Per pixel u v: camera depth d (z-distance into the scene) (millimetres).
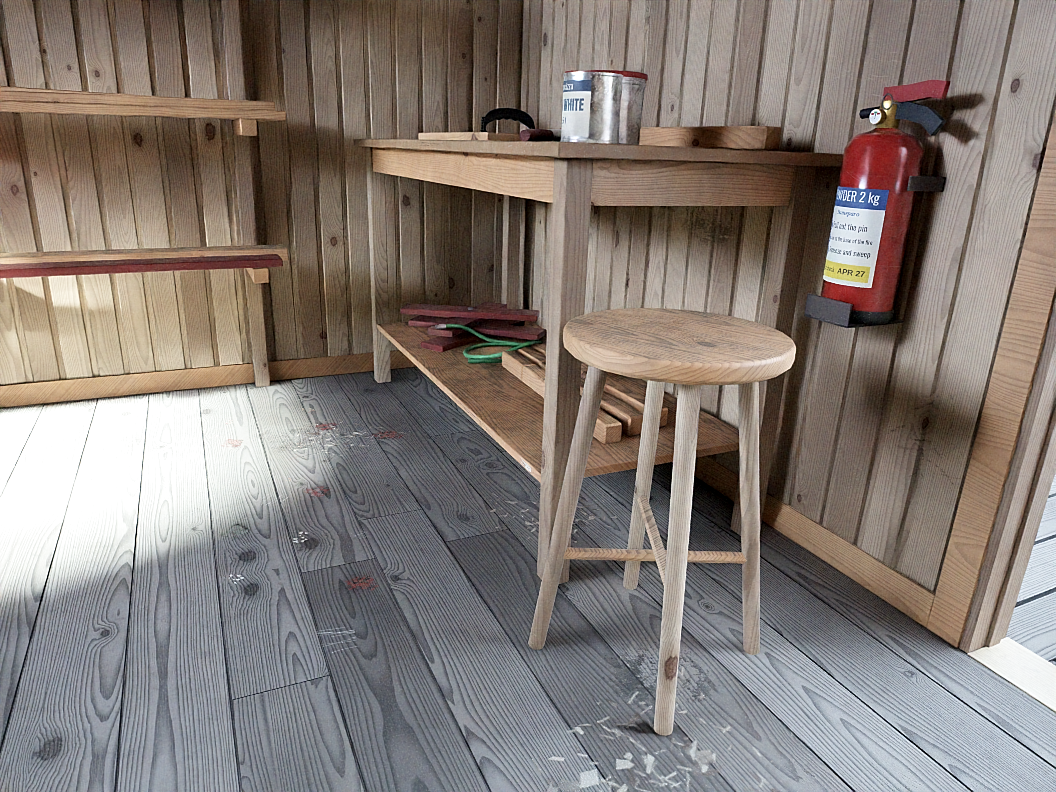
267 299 2275
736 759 940
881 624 1224
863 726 1000
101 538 1401
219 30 1988
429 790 879
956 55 1070
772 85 1401
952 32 1064
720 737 975
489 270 2558
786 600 1284
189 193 2083
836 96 1268
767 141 1274
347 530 1467
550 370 1189
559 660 1115
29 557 1328
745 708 1028
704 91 1587
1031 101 975
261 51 2048
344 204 2285
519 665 1101
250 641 1130
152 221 2065
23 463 1706
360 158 2255
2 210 1904
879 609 1265
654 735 975
